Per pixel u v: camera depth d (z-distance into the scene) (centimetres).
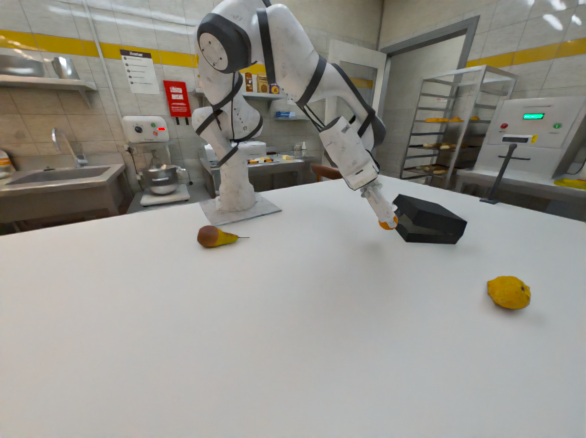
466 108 200.6
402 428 24.5
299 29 41.3
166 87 176.2
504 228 72.9
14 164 150.6
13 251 58.4
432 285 46.7
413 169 206.7
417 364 31.2
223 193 82.5
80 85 135.4
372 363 31.4
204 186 226.3
